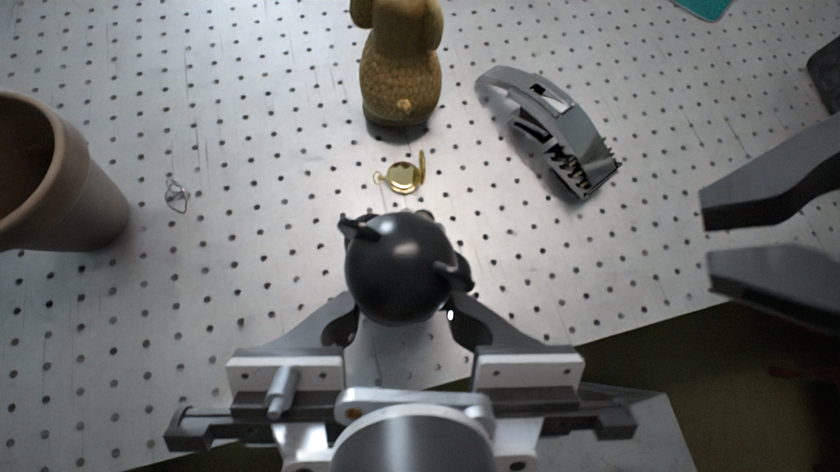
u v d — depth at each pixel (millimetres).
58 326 274
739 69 419
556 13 422
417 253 163
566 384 140
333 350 135
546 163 355
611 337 1024
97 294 284
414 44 278
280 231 312
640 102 390
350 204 325
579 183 324
